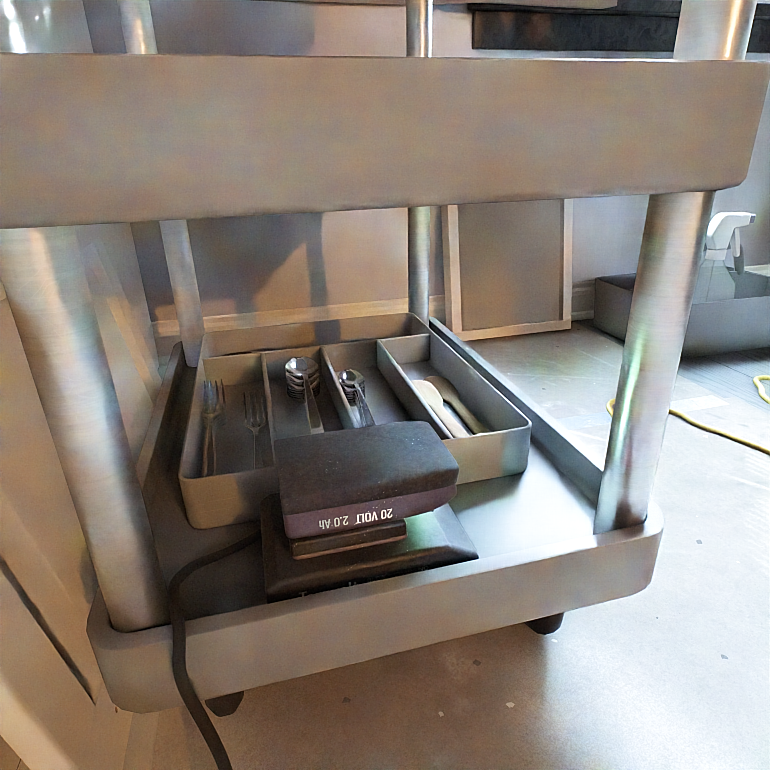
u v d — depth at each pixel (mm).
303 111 216
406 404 606
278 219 1101
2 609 308
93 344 253
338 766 392
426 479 347
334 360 717
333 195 232
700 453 767
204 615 356
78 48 825
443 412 557
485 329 1214
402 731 414
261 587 378
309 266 1155
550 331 1276
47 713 321
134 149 207
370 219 1148
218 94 207
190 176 215
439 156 237
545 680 450
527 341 1216
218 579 386
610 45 1118
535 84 235
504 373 1051
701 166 272
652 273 319
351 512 343
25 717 304
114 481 276
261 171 221
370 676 458
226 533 432
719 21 262
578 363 1089
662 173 268
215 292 1127
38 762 319
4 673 295
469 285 1192
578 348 1167
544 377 1029
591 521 434
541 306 1251
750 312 1084
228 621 314
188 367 765
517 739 406
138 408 659
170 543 423
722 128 266
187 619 354
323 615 326
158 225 1049
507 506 455
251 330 767
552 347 1177
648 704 429
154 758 400
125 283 935
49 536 380
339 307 1201
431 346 739
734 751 395
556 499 462
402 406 624
